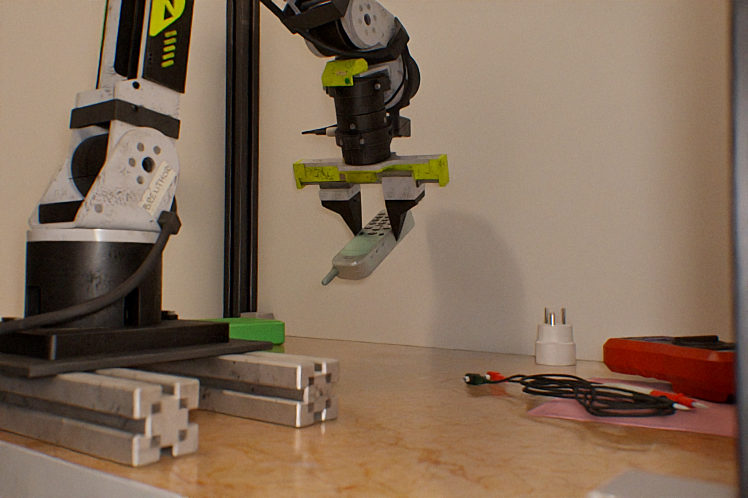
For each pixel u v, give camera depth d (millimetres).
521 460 377
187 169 1108
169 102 552
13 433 440
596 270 815
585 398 514
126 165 515
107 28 573
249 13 1176
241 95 1147
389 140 848
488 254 902
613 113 809
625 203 797
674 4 773
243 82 1150
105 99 567
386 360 807
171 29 551
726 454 395
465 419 482
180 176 1097
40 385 419
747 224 179
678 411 512
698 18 757
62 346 436
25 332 450
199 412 504
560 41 852
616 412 470
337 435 433
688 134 759
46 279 487
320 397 468
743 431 178
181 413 381
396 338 987
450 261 937
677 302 760
